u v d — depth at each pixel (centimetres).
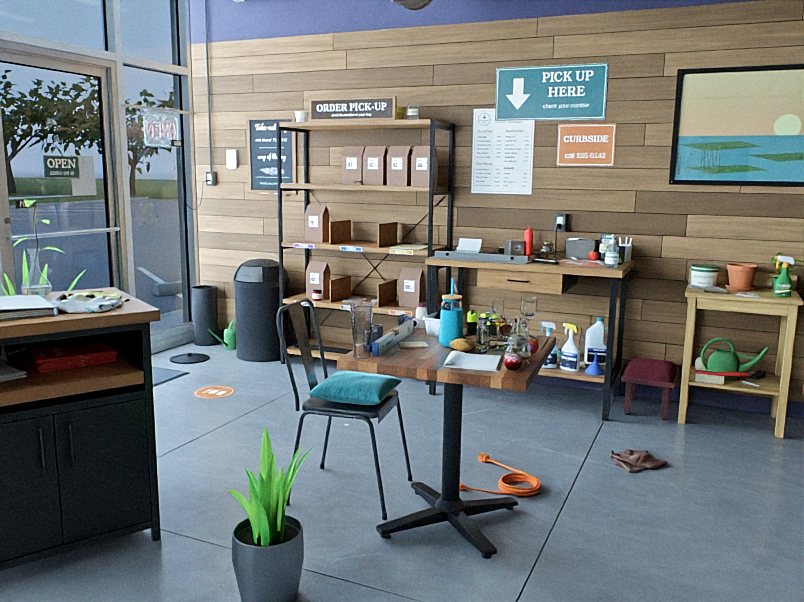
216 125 563.7
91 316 244.3
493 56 465.3
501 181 476.1
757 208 416.1
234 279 542.7
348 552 267.5
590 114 445.8
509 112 466.4
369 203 519.2
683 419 411.4
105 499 259.5
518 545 274.3
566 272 408.0
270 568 223.9
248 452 361.3
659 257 442.9
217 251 583.0
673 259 439.6
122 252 516.0
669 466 351.1
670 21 419.4
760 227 417.0
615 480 334.1
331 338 551.1
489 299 493.0
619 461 351.5
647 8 423.4
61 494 249.8
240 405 433.6
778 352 418.0
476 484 327.7
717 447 376.7
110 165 502.9
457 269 499.1
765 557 268.0
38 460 243.4
